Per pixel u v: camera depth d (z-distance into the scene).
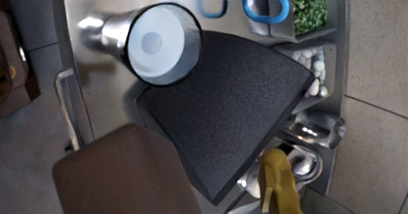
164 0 0.330
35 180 1.091
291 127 0.524
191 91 0.314
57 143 1.121
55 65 1.024
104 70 0.315
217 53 0.330
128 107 0.348
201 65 0.329
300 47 0.444
